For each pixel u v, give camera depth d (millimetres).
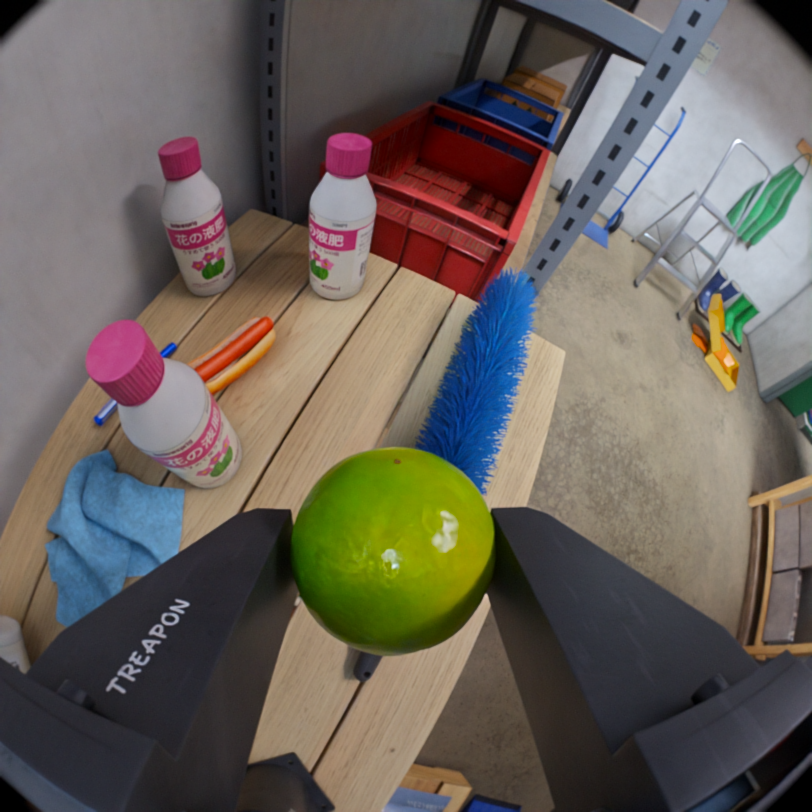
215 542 75
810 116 601
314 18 328
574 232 380
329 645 300
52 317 275
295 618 305
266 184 506
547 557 71
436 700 291
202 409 236
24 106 107
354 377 420
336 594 67
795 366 1580
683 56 142
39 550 259
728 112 1057
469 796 754
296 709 265
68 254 259
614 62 1255
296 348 422
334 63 455
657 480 1396
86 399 342
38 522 271
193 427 229
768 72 614
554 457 1341
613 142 263
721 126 1171
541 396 458
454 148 795
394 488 74
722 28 596
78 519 259
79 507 269
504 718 908
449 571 67
